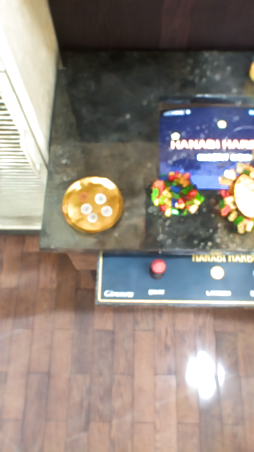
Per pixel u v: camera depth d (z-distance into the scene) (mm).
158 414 1188
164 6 832
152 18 865
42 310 1317
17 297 1336
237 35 906
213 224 757
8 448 1157
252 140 875
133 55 933
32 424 1181
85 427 1176
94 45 941
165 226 757
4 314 1314
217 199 779
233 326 1289
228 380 1224
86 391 1216
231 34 903
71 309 1318
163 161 861
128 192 787
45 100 809
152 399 1205
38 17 743
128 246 741
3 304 1327
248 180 732
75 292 1341
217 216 764
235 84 894
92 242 746
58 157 822
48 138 841
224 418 1181
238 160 854
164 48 942
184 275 804
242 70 910
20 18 627
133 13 853
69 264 1381
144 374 1234
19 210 1179
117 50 954
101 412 1192
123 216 766
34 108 721
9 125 765
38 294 1339
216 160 855
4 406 1202
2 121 746
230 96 883
